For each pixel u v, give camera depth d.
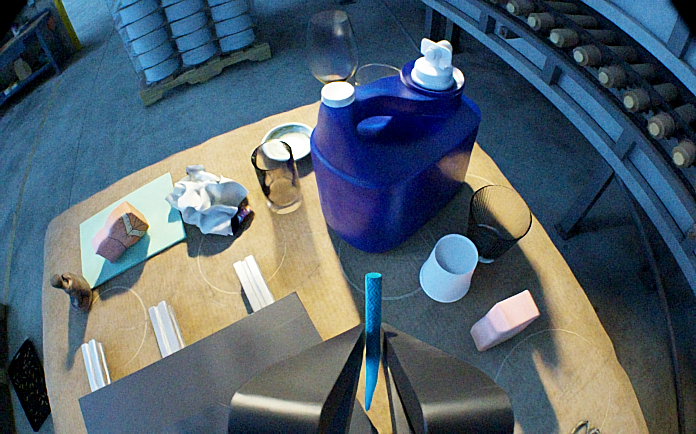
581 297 0.471
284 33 2.574
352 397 0.112
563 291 0.469
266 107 2.070
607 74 0.691
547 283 0.477
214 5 1.887
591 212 1.606
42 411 1.140
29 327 1.386
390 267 0.504
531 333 0.442
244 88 2.195
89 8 4.482
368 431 0.363
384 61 2.275
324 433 0.070
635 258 1.455
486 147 1.837
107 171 1.913
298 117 0.667
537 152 1.818
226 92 2.190
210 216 0.534
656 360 1.174
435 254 0.436
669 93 0.676
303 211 0.557
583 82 0.837
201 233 0.546
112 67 2.681
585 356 0.416
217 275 0.508
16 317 1.413
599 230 1.550
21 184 1.980
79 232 0.563
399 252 0.515
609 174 1.143
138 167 1.900
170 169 0.621
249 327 0.430
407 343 0.110
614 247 1.496
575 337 0.432
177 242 0.539
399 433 0.097
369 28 2.549
